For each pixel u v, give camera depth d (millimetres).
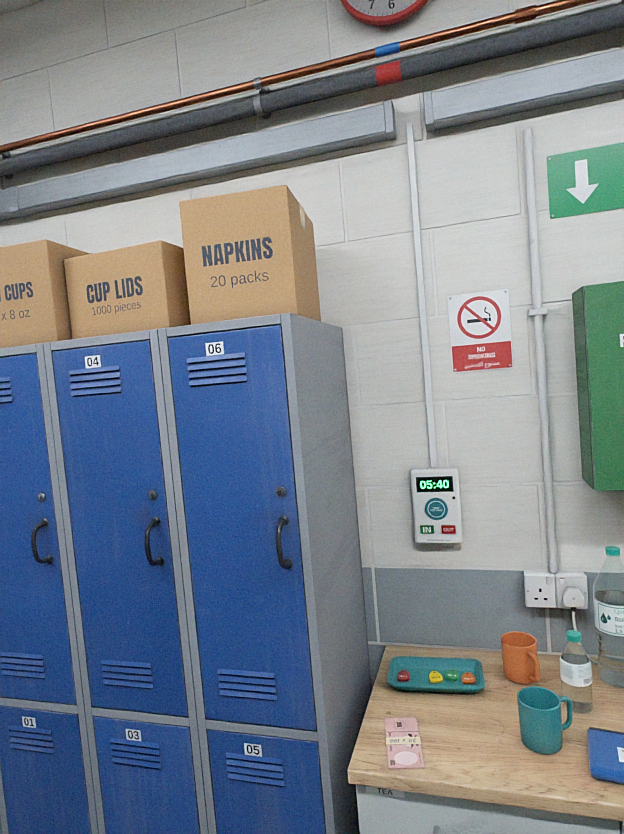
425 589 1497
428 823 1041
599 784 975
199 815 1229
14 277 1284
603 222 1302
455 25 1358
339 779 1192
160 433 1176
